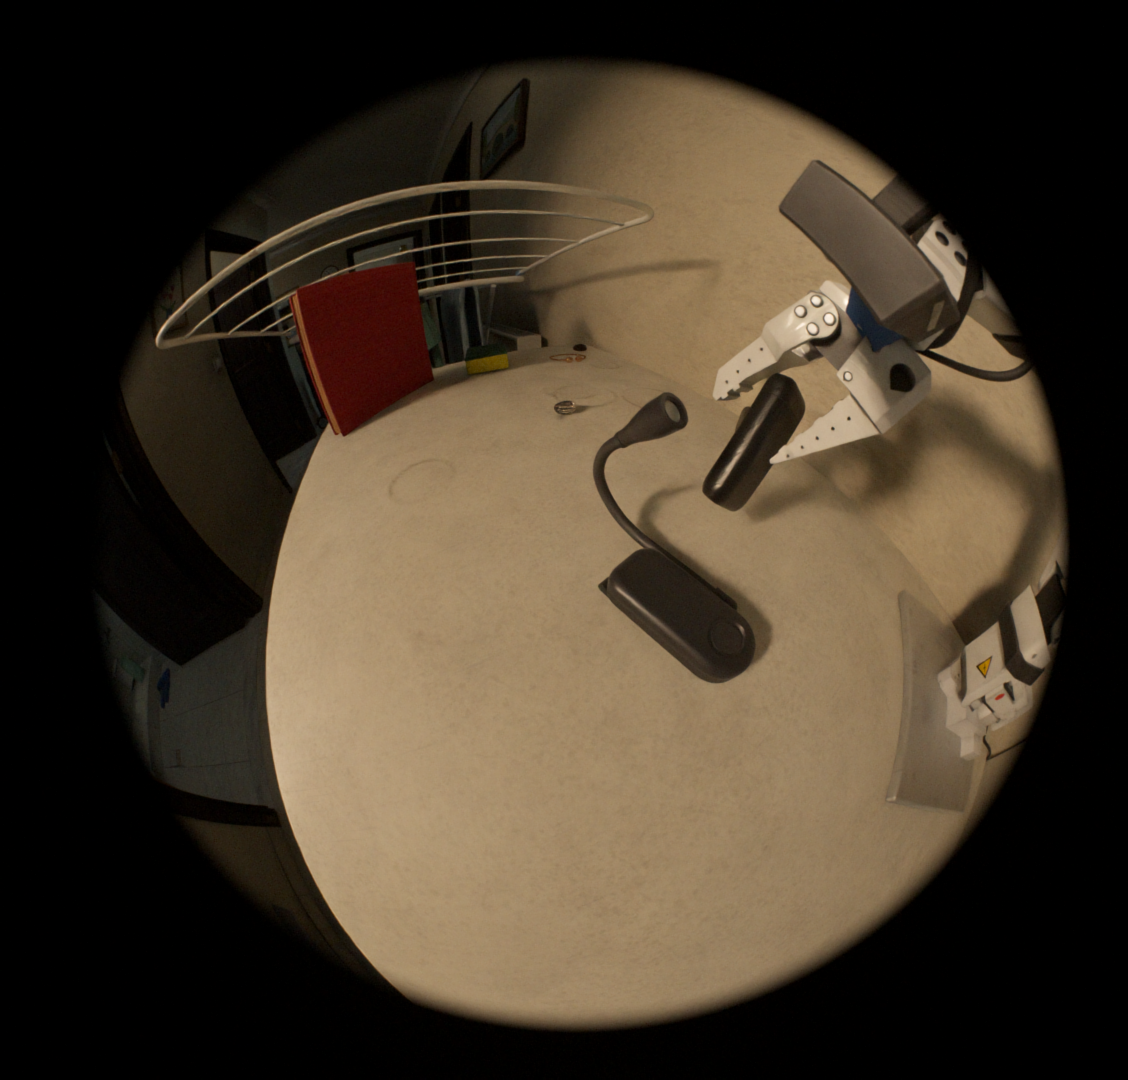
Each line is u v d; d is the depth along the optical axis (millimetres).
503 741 102
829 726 96
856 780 70
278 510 1164
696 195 173
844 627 134
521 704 113
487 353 378
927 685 84
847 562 170
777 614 143
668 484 216
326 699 99
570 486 209
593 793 89
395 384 324
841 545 182
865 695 102
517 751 99
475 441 251
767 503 209
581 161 230
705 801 83
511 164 346
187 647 447
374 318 236
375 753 88
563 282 527
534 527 182
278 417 1478
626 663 127
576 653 130
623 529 169
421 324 312
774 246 159
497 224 614
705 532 184
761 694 114
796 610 144
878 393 62
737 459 131
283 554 156
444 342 2821
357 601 139
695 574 146
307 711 91
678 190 183
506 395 328
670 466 233
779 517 199
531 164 307
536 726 107
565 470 222
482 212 143
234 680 554
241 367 931
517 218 511
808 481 240
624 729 107
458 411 299
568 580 157
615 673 124
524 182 101
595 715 111
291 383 1414
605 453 146
